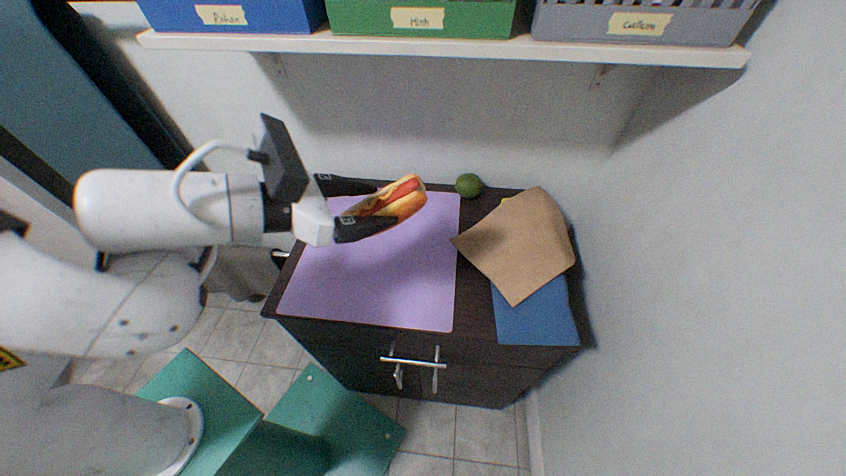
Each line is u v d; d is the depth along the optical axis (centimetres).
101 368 126.3
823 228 28.3
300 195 27.1
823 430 27.0
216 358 128.7
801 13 31.6
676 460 43.4
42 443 28.0
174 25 41.2
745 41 37.9
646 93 57.8
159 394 50.2
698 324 41.7
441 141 72.1
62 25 57.4
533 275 57.9
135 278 24.5
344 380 100.5
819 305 28.2
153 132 75.5
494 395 92.0
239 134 77.4
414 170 80.0
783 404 30.4
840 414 25.9
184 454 44.1
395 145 74.5
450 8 36.2
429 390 97.1
